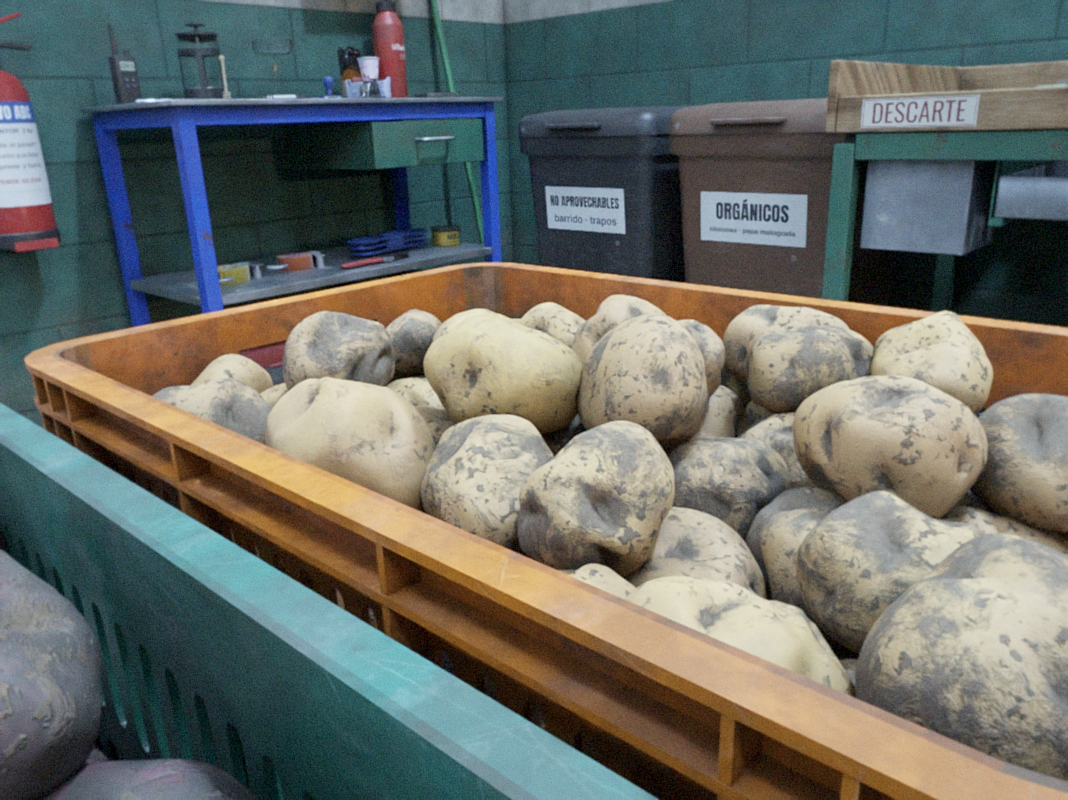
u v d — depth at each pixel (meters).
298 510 0.292
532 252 3.263
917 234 1.584
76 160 2.111
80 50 2.069
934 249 1.571
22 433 0.324
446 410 0.395
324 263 2.356
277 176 2.523
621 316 0.460
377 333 0.457
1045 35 1.970
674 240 2.344
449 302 0.655
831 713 0.158
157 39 2.196
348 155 2.245
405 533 0.234
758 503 0.342
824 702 0.161
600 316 0.462
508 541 0.311
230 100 1.843
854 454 0.296
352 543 0.273
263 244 2.533
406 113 2.222
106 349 0.471
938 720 0.179
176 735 0.260
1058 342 0.411
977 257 2.192
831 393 0.316
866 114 1.556
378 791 0.174
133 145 2.204
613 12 2.741
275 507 0.302
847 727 0.154
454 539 0.229
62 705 0.184
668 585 0.224
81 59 2.075
